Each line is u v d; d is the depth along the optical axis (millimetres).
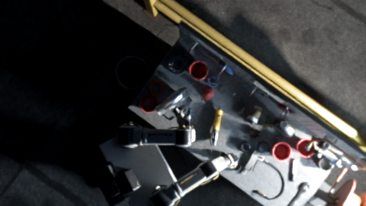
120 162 3412
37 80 4762
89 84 4766
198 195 4754
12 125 4754
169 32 4778
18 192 4746
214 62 3914
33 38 4771
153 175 3412
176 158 4511
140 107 3810
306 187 3887
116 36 4773
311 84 4777
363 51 4785
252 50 4780
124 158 3413
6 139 4751
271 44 4782
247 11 4786
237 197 4756
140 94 3907
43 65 4765
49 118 4757
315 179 3903
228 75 3913
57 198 4747
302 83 4777
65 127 4758
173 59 3893
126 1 4779
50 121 4756
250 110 3909
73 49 4769
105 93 4766
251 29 4783
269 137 3907
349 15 4790
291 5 4789
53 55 4767
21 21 4773
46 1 4777
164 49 4775
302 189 3887
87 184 4750
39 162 4751
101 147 3413
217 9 4784
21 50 4768
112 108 4764
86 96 4764
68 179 4750
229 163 3561
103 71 4769
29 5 4776
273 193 3900
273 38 4783
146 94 3812
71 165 4753
